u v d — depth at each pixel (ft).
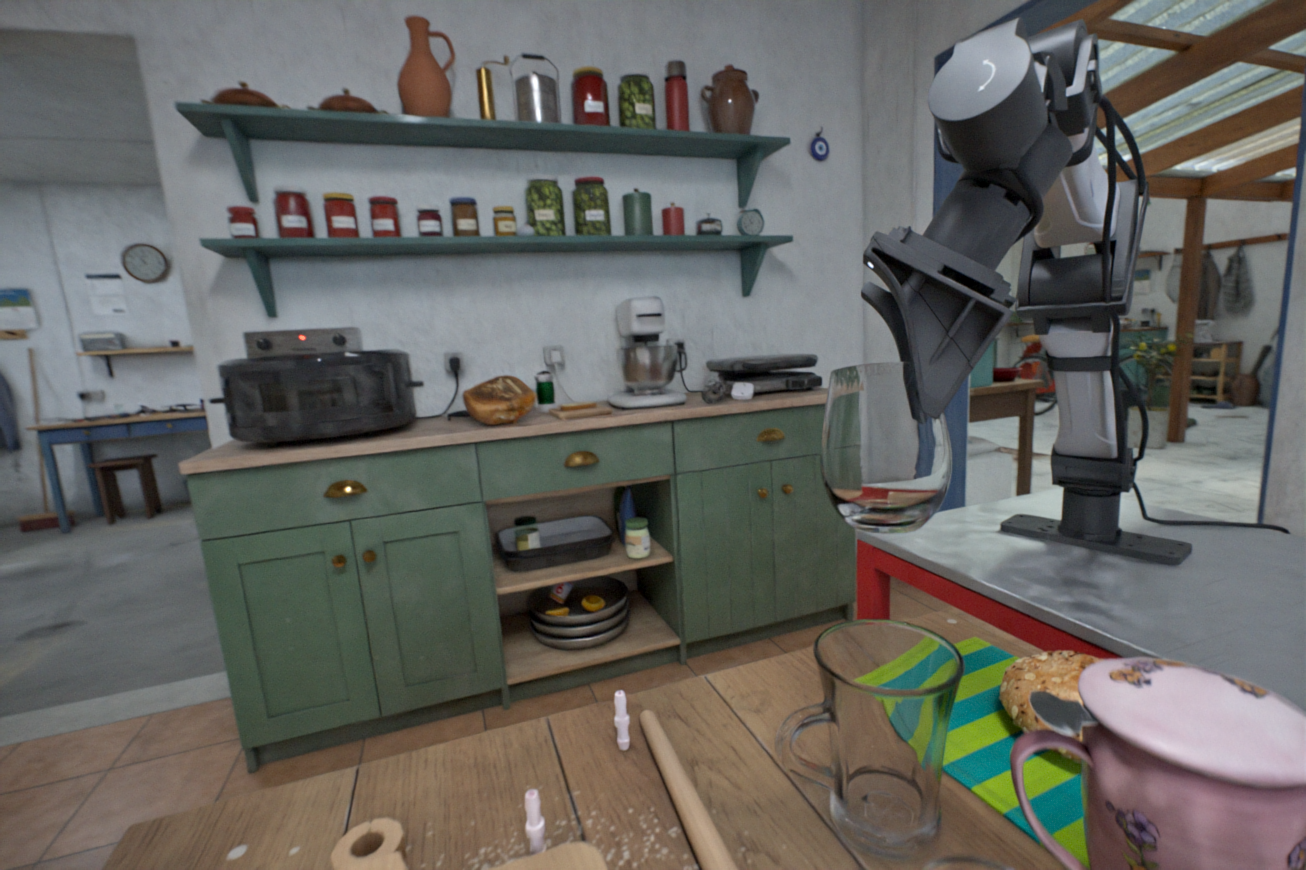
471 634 5.666
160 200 14.633
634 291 7.339
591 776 1.456
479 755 1.555
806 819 1.286
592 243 6.481
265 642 5.063
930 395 1.318
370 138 5.976
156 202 14.612
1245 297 20.570
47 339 14.269
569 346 7.161
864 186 8.204
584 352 7.233
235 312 5.958
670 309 7.526
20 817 4.832
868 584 2.889
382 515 5.258
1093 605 2.002
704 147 6.973
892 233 1.334
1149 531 2.636
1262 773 0.769
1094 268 1.870
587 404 6.041
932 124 6.993
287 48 5.801
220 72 5.646
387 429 5.849
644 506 7.148
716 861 1.128
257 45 5.715
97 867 4.305
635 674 6.430
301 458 4.881
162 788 5.085
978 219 1.325
